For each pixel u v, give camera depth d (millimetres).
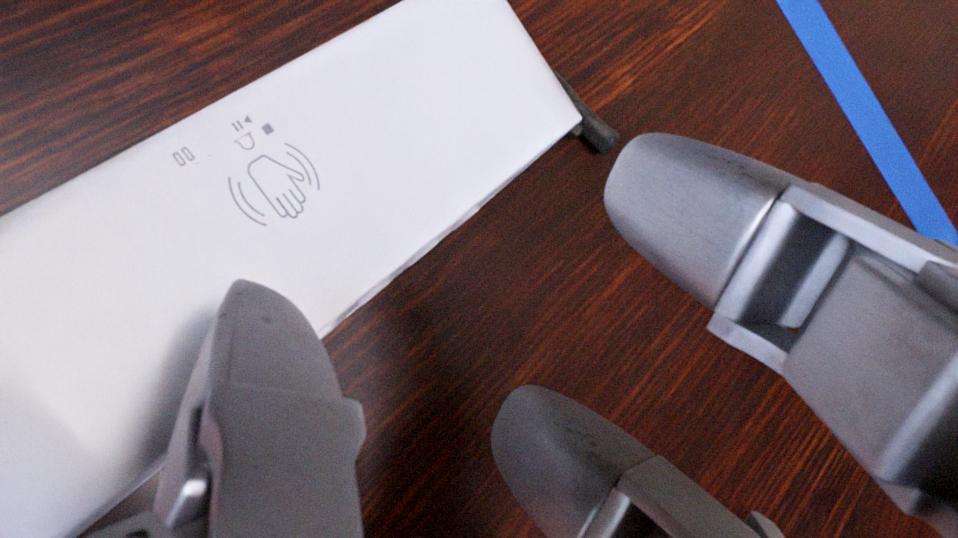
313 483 62
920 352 88
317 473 64
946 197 392
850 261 101
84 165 182
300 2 221
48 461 101
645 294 269
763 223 115
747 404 284
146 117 192
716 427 274
